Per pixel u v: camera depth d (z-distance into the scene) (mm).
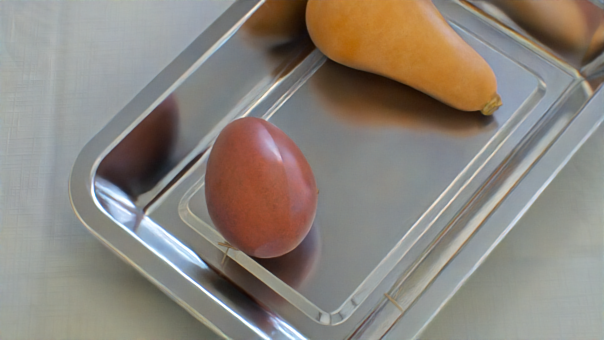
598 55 790
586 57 798
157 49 827
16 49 831
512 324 730
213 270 749
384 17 758
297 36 813
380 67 774
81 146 795
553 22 802
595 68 790
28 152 794
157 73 818
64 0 849
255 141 720
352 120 790
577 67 804
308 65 815
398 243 750
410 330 683
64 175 785
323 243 751
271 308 737
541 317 731
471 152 777
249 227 709
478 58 775
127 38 832
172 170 775
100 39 832
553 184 771
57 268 756
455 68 767
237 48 785
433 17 772
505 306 735
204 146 786
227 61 782
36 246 763
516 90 797
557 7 797
